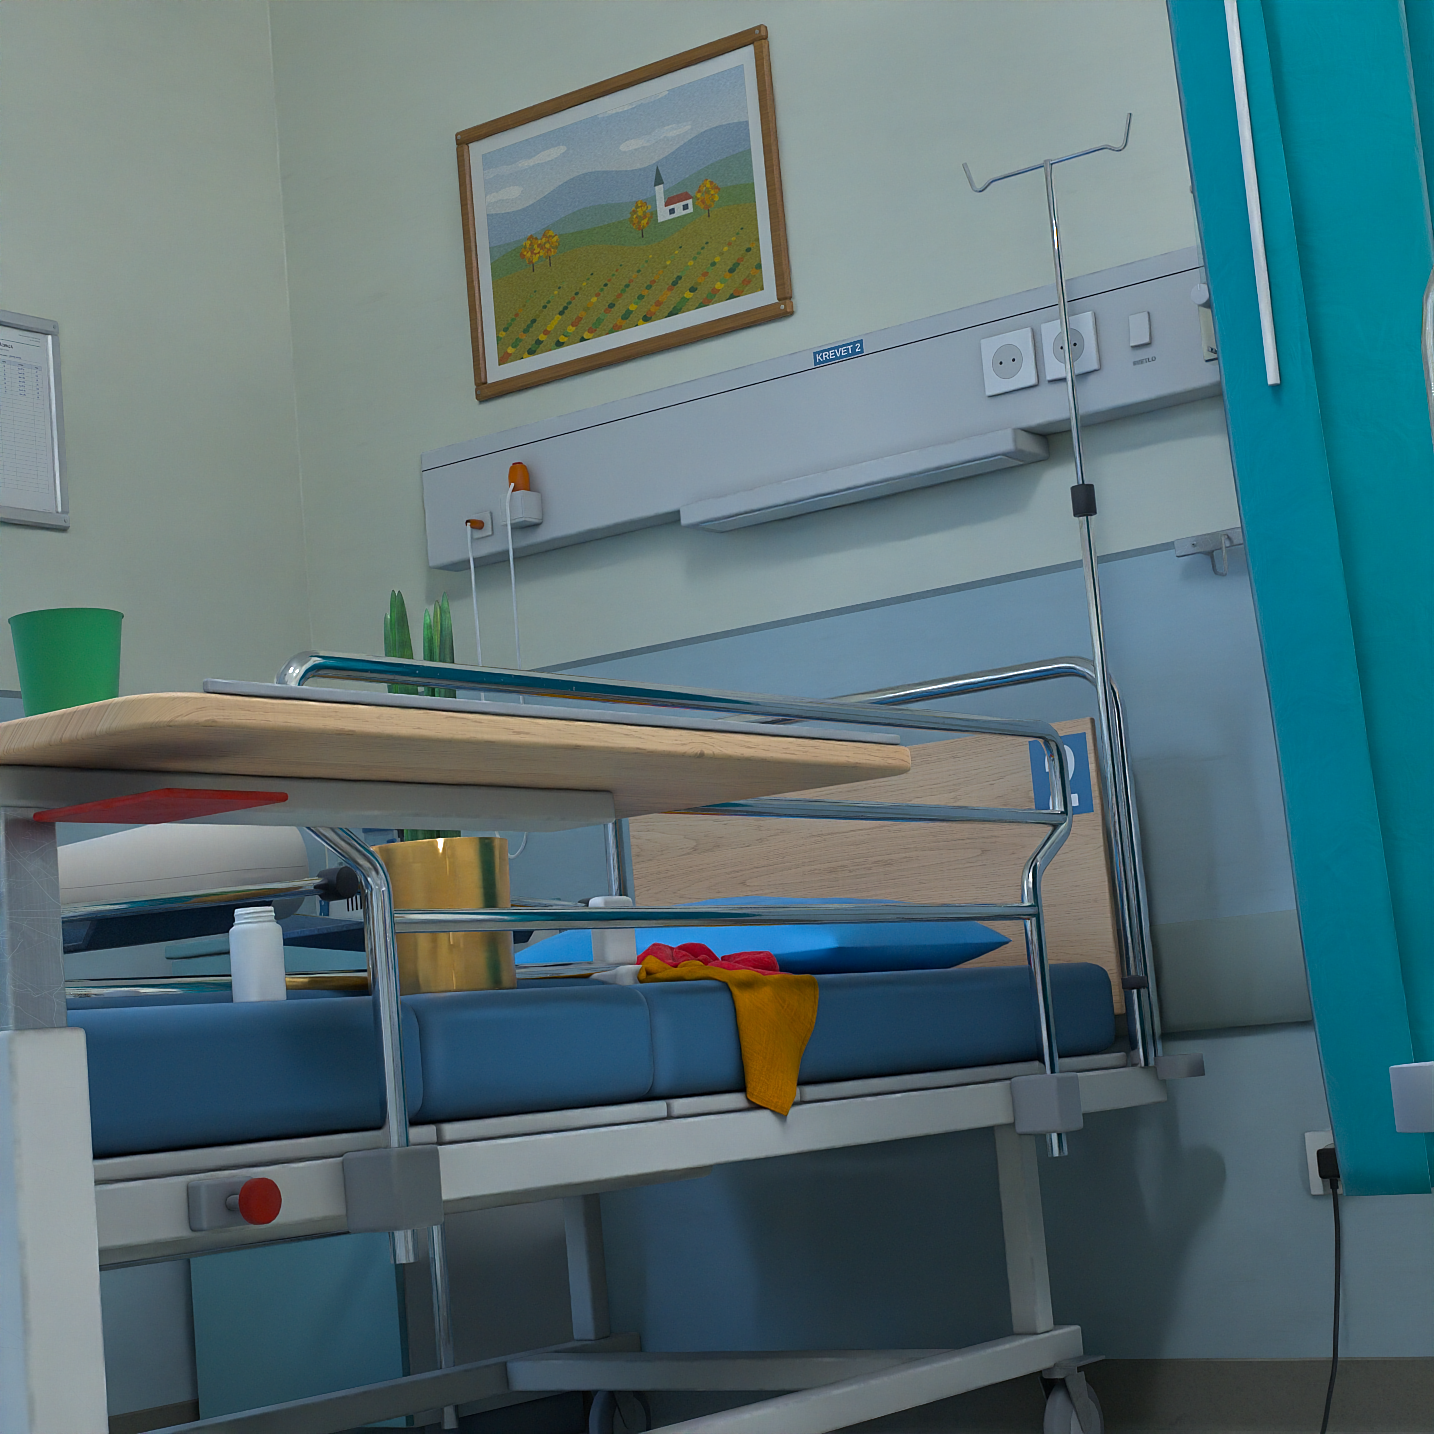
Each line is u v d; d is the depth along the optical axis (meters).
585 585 4.483
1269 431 2.601
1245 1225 3.742
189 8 4.825
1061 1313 3.901
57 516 4.392
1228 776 3.790
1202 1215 3.780
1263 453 2.607
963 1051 3.298
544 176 4.571
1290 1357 3.694
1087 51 3.979
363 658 2.423
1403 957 2.530
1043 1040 3.303
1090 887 3.726
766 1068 2.919
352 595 4.792
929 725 3.185
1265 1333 3.717
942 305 4.104
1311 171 2.648
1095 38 3.972
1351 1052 2.520
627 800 2.221
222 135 4.846
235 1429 3.298
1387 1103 2.486
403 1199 2.345
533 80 4.604
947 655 4.068
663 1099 2.888
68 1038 1.664
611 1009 2.764
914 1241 4.051
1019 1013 3.412
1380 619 2.576
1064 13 4.004
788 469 4.163
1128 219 3.925
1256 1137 3.739
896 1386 3.164
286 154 4.943
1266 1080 3.734
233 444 4.758
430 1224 2.369
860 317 4.190
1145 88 3.920
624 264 4.461
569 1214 3.902
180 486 4.642
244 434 4.784
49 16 4.555
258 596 4.754
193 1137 2.301
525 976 2.954
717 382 4.251
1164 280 3.803
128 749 1.640
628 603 4.429
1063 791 3.422
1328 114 2.654
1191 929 3.788
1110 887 3.714
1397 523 2.591
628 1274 4.361
